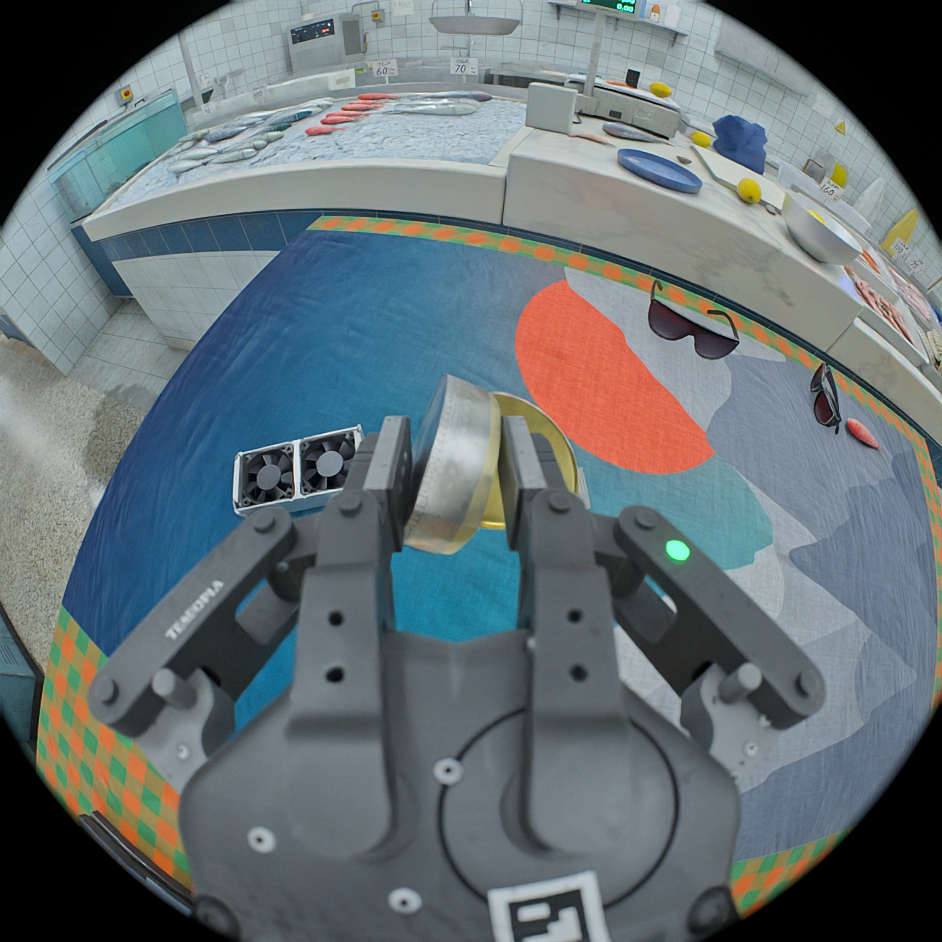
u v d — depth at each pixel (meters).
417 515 0.096
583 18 1.301
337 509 0.075
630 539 0.070
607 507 0.366
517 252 0.554
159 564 0.322
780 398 0.446
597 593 0.054
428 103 0.730
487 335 0.462
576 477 0.161
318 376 0.430
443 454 0.098
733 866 0.178
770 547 0.346
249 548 0.065
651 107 0.608
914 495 0.379
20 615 0.845
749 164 0.664
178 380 0.432
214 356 0.450
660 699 0.283
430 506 0.095
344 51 1.692
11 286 0.814
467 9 1.290
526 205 0.566
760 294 0.521
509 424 0.106
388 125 0.708
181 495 0.358
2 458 1.214
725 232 0.457
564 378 0.435
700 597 0.057
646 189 0.457
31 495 1.125
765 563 0.338
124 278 1.062
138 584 0.309
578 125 0.629
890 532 0.349
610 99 0.633
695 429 0.411
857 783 0.186
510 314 0.481
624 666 0.299
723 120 0.590
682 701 0.055
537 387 0.428
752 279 0.505
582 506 0.077
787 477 0.387
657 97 0.619
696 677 0.059
